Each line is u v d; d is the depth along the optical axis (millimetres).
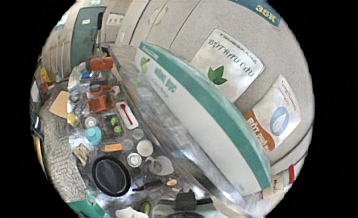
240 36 157
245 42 155
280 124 79
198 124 83
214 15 171
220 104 64
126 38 601
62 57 638
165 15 293
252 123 132
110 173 276
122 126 588
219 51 134
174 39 325
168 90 99
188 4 198
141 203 279
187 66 97
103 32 1222
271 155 148
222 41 125
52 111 515
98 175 223
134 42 525
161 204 80
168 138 85
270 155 152
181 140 83
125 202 241
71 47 734
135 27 464
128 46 223
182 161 81
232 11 117
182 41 302
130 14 484
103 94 666
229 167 65
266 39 91
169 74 93
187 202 69
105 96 649
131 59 157
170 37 329
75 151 254
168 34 330
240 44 109
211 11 167
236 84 138
